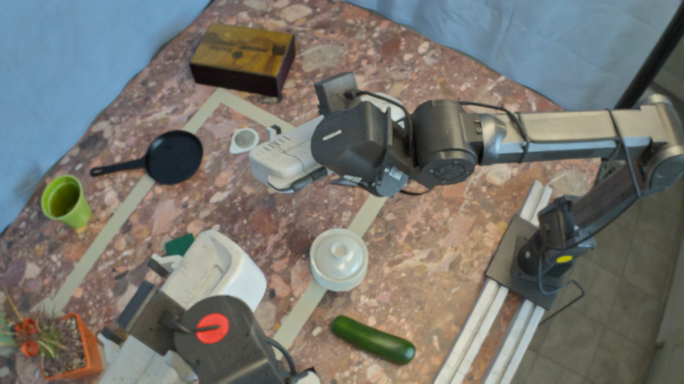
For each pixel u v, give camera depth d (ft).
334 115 1.665
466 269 3.018
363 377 2.717
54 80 2.860
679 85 7.501
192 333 1.068
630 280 6.143
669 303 5.836
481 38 3.597
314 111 3.499
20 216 3.069
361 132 1.562
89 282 2.892
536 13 3.082
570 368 5.618
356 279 2.918
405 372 2.734
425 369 2.744
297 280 2.961
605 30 2.847
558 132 1.619
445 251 3.067
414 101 3.566
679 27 2.379
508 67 3.624
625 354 5.679
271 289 2.931
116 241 3.023
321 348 2.785
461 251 3.070
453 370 2.637
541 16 3.077
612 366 5.613
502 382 2.583
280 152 1.922
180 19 3.749
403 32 3.875
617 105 3.199
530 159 1.668
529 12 3.113
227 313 1.094
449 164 1.606
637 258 6.290
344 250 2.783
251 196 3.195
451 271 3.011
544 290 2.806
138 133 3.390
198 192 3.196
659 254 6.321
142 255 2.990
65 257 2.956
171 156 3.304
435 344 2.810
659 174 1.677
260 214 3.142
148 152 3.282
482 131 1.609
